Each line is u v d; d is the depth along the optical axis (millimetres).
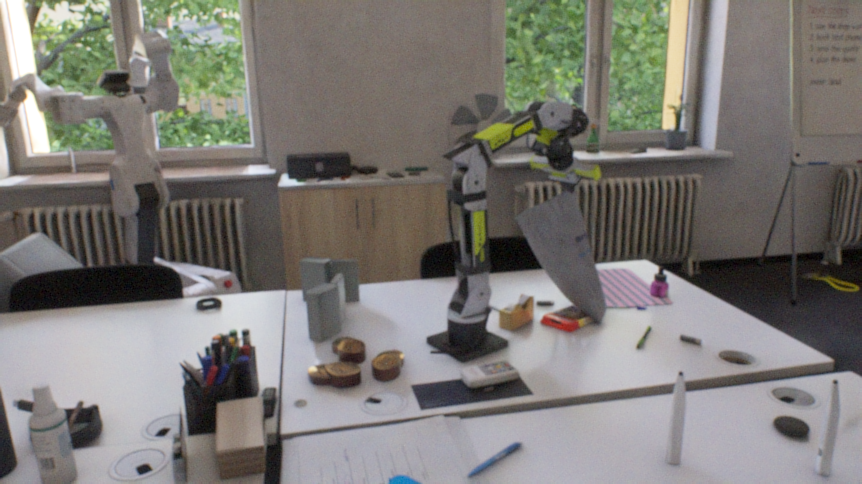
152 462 1025
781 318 3474
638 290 1830
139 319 1685
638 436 1120
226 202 3582
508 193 3984
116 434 1139
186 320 1672
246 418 1052
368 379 1335
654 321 1610
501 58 3977
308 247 3407
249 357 1236
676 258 4315
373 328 1602
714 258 4367
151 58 2977
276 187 3724
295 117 3641
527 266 2087
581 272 1605
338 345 1452
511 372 1292
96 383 1332
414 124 3771
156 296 1858
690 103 4276
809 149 3545
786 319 3458
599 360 1400
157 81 3050
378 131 3744
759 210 4333
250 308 1751
